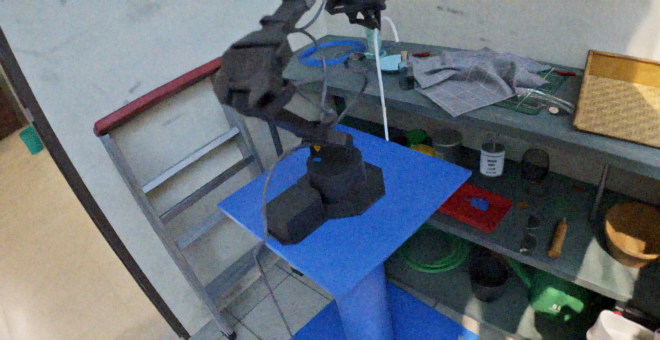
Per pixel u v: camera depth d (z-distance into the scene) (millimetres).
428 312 1413
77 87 953
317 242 777
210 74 1207
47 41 857
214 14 1194
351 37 1471
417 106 955
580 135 737
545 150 1214
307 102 1627
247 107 550
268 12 1344
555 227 1026
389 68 1149
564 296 1101
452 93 960
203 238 1432
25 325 1678
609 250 904
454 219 1132
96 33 946
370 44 1219
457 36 1210
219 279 1419
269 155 1559
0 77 4154
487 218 1106
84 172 1035
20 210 2611
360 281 687
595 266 895
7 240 2320
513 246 1008
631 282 829
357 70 637
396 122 1613
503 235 1046
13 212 2610
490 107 882
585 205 1064
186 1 1110
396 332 1373
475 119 860
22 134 3378
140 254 1249
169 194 1272
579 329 1134
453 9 1164
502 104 878
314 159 855
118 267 1928
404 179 885
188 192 1327
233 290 1627
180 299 1428
